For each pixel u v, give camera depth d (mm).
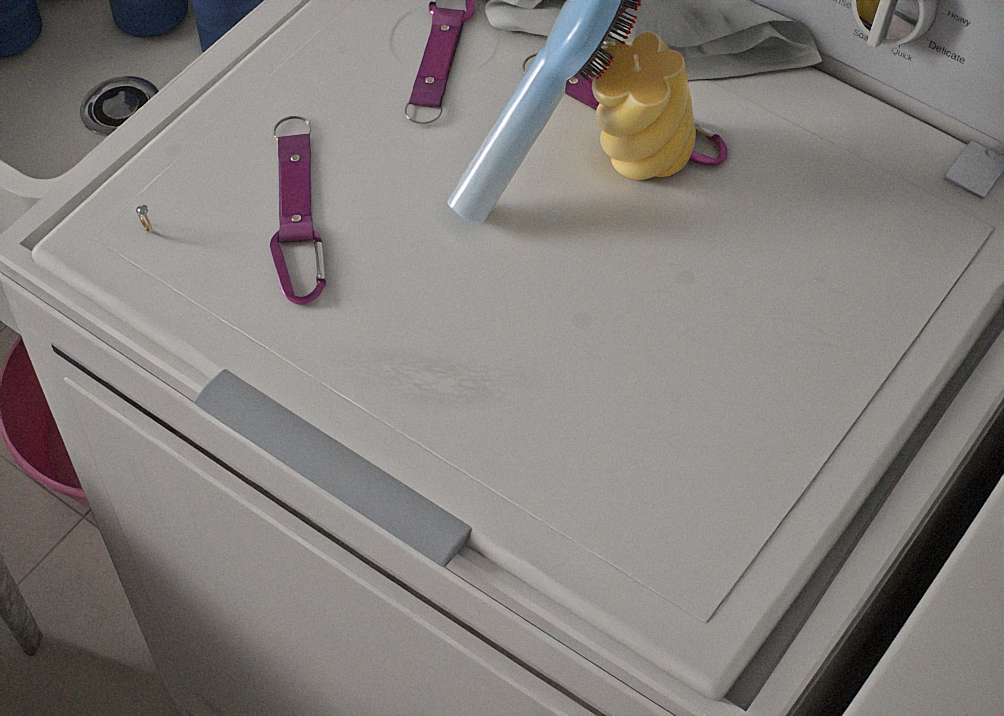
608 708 1175
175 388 1269
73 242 1309
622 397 1213
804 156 1336
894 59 1360
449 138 1356
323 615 1406
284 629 1501
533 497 1169
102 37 1987
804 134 1349
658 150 1293
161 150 1360
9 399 2243
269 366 1238
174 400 1288
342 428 1206
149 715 2084
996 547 1150
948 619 1121
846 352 1229
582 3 1211
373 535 1223
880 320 1245
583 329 1247
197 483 1376
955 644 1110
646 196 1317
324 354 1241
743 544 1144
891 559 1151
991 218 1298
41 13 2015
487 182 1274
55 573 2200
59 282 1303
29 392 2289
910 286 1261
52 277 1306
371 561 1255
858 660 1276
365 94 1386
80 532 2234
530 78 1249
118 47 1976
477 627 1221
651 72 1246
